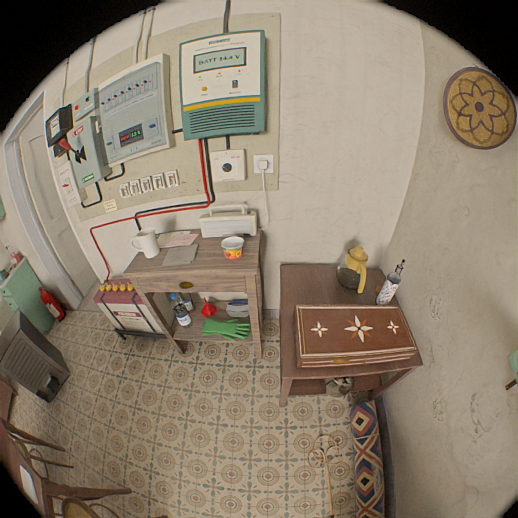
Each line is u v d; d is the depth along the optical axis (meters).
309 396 1.146
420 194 0.676
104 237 0.966
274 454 0.904
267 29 0.233
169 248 0.854
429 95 0.336
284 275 1.049
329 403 1.109
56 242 1.163
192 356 1.322
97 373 1.136
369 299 0.938
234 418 1.048
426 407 0.620
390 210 0.875
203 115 0.487
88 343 1.308
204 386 1.179
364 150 0.665
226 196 0.863
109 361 1.225
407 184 0.750
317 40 0.275
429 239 0.674
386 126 0.555
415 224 0.760
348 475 0.784
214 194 0.852
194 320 1.266
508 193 0.218
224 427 1.006
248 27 0.219
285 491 0.745
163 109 0.459
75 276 1.514
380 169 0.721
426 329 0.712
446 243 0.570
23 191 0.542
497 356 0.314
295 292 0.967
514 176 0.167
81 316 1.510
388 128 0.560
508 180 0.198
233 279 0.796
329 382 0.966
